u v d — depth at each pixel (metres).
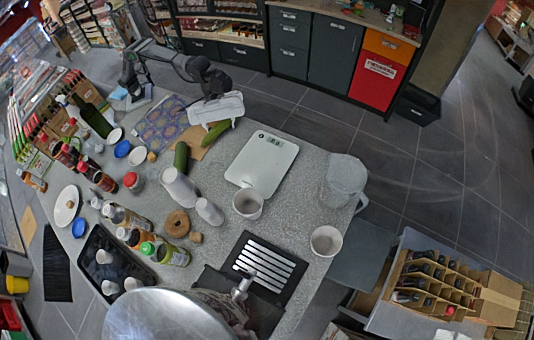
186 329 0.166
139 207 0.654
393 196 1.567
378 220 1.490
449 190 1.565
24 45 3.608
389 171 1.664
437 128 1.872
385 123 1.889
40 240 1.404
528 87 1.848
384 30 1.154
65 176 0.724
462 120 1.939
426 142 1.791
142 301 0.178
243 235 0.604
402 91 1.500
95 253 0.573
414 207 1.518
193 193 0.611
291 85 2.125
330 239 0.578
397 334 0.649
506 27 2.768
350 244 0.909
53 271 1.260
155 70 2.431
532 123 2.030
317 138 1.817
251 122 0.791
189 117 0.696
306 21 1.419
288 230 0.615
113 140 0.785
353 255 0.886
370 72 1.548
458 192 1.551
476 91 2.231
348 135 1.827
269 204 0.651
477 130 1.879
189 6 1.738
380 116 1.927
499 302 0.473
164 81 2.288
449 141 1.799
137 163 0.724
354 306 1.090
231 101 0.678
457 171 1.645
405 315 0.683
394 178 1.635
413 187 1.593
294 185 0.676
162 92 0.906
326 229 0.544
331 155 0.719
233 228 0.621
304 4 1.319
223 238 0.608
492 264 1.221
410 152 1.742
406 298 0.585
